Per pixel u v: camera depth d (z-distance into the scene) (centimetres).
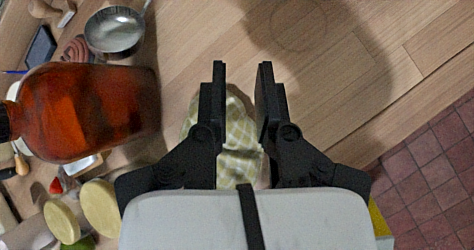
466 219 93.3
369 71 23.2
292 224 7.6
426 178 97.8
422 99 21.8
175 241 7.3
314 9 24.0
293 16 24.8
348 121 24.7
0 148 42.3
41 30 36.0
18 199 50.7
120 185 9.8
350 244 7.2
